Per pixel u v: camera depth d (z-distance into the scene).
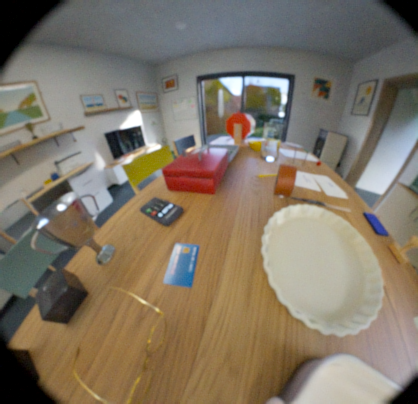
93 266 0.166
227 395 0.051
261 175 0.457
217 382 0.064
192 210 0.312
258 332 0.112
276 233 0.240
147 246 0.222
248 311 0.137
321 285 0.145
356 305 0.102
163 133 3.119
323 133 1.865
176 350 0.092
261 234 0.249
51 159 0.781
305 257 0.190
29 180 0.546
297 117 2.147
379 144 1.217
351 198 0.349
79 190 1.012
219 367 0.078
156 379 0.058
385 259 0.148
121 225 0.264
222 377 0.068
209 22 0.782
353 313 0.094
